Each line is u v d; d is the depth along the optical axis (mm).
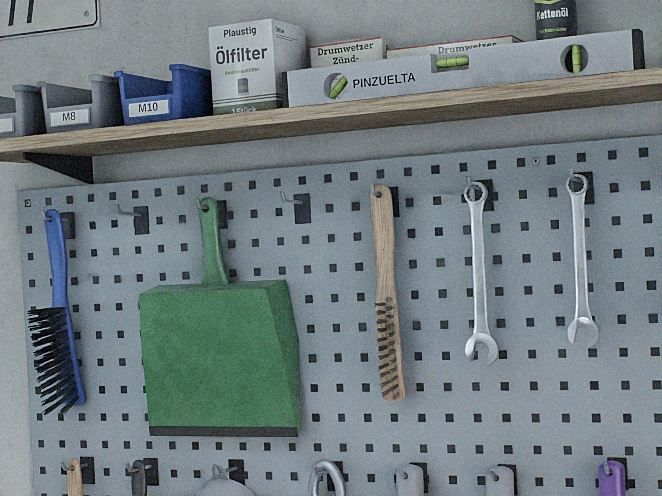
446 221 1694
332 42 1784
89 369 1931
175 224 1864
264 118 1615
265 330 1746
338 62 1726
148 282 1885
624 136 1621
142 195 1886
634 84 1424
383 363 1694
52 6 1973
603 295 1610
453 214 1690
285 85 1661
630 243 1595
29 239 1972
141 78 1793
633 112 1616
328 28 1786
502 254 1663
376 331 1738
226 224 1827
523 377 1655
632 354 1597
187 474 1865
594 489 1620
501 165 1661
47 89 1805
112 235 1909
